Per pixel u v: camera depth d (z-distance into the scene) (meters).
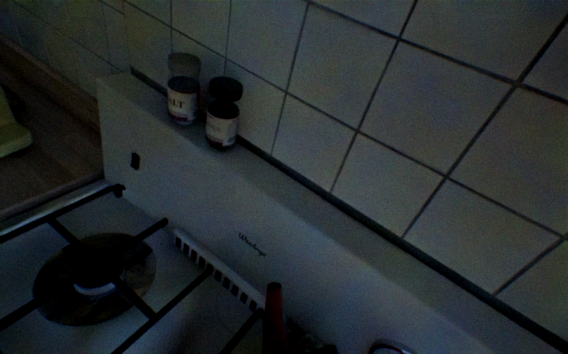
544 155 0.315
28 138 0.684
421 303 0.381
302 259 0.463
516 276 0.379
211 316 0.550
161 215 0.639
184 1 0.482
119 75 0.603
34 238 0.590
